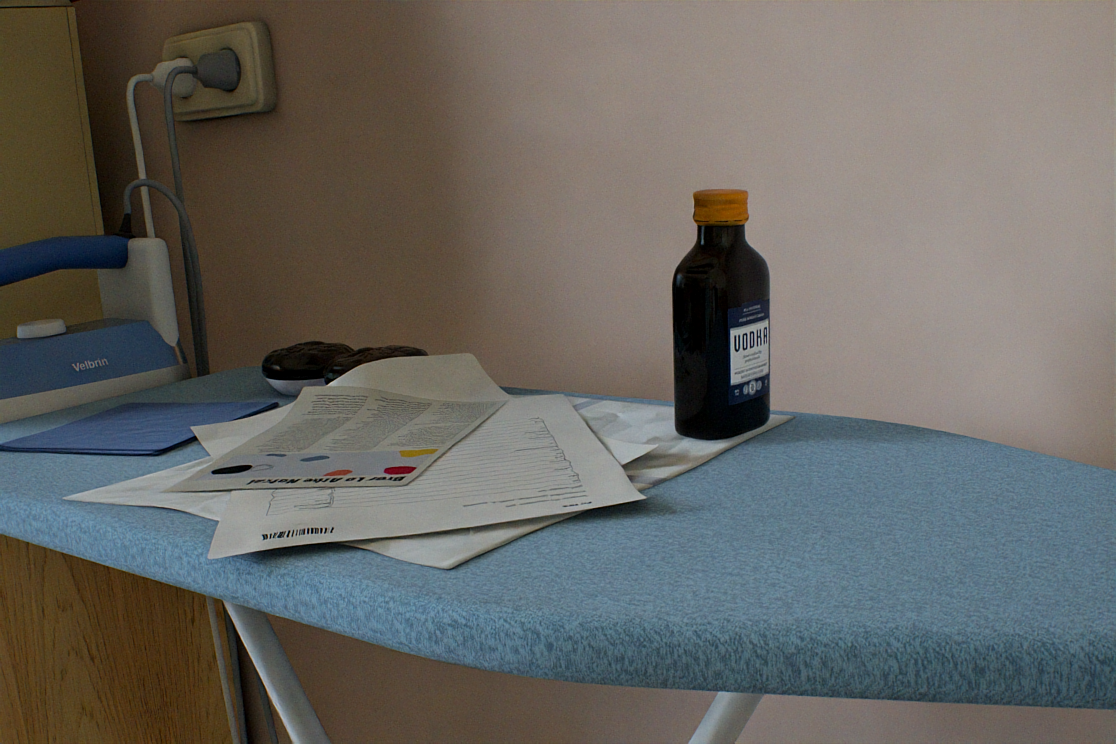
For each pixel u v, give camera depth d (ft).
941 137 2.721
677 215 3.187
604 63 3.233
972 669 1.574
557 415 2.900
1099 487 2.085
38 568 4.158
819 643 1.635
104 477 2.717
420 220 3.754
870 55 2.784
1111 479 2.121
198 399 3.479
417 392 3.148
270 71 4.026
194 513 2.377
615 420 2.828
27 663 4.147
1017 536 1.897
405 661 4.203
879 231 2.856
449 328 3.766
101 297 3.987
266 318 4.304
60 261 3.692
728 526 2.063
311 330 4.167
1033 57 2.563
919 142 2.754
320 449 2.767
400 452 2.681
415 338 3.865
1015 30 2.574
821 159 2.910
